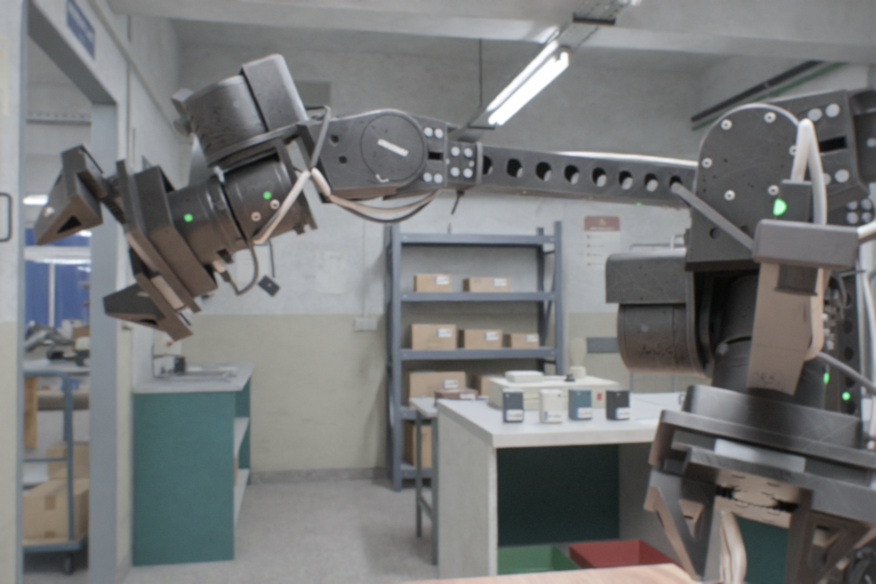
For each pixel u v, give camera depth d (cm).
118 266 343.3
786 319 35.2
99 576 332.7
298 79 552.9
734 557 35.7
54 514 355.4
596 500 241.0
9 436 208.8
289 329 547.2
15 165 213.5
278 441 543.8
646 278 44.8
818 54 389.0
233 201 52.6
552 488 238.4
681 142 608.8
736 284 43.3
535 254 583.4
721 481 37.9
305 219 54.6
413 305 564.7
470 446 191.5
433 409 373.0
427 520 444.8
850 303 75.9
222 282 539.3
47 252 966.7
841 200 41.0
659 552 206.4
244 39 533.8
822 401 39.4
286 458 544.6
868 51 384.5
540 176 66.0
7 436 207.3
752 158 40.0
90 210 49.3
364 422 555.7
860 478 35.9
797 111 39.8
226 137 52.2
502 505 235.2
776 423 37.4
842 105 38.6
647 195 66.6
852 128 38.7
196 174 56.8
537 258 580.0
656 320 44.4
